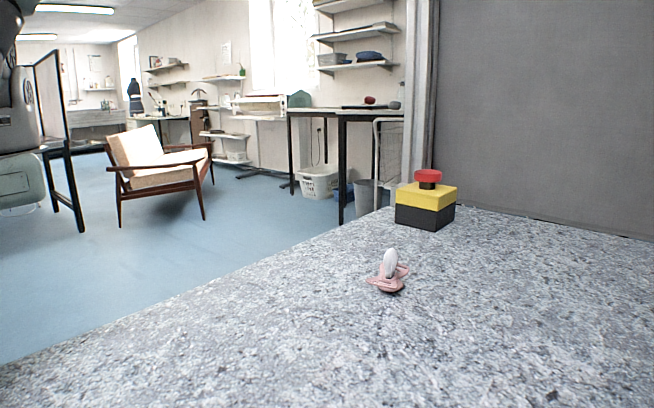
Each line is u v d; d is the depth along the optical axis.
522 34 0.487
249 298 0.329
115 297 1.669
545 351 0.245
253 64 4.354
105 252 2.197
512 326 0.278
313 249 0.436
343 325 0.287
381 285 0.319
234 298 0.329
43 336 1.338
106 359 0.243
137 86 6.167
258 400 0.212
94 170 5.155
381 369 0.238
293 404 0.209
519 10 0.480
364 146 3.524
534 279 0.351
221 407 0.206
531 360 0.238
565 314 0.288
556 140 0.489
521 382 0.218
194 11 4.964
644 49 0.387
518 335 0.266
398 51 3.050
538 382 0.217
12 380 0.210
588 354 0.237
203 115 5.185
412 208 0.499
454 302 0.316
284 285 0.352
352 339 0.270
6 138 0.458
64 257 2.112
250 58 4.344
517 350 0.249
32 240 2.385
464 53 0.549
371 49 3.221
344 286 0.348
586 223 0.481
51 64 2.392
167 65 5.393
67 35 5.974
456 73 0.563
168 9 5.026
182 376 0.231
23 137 0.486
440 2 0.555
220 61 4.795
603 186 0.457
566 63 0.456
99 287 1.759
